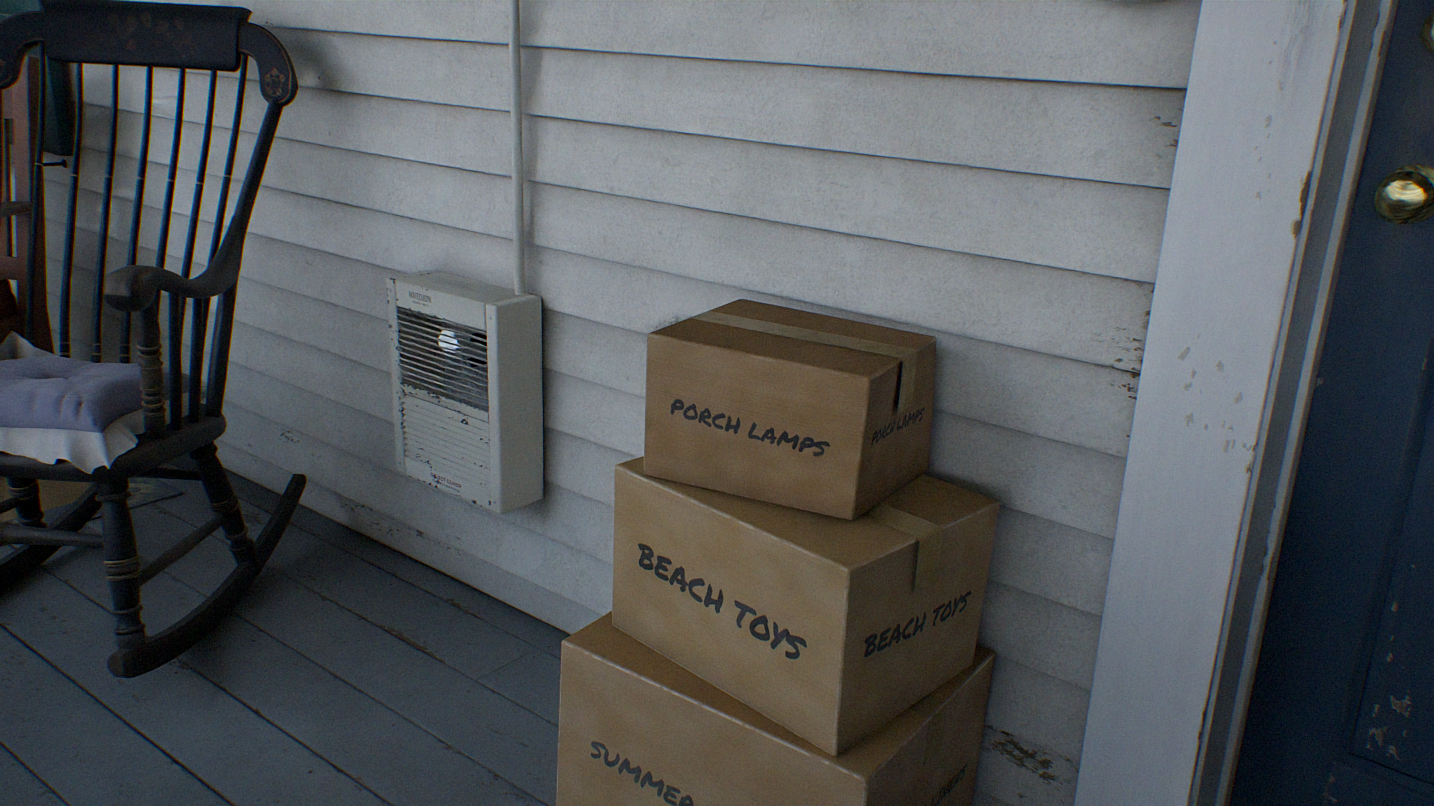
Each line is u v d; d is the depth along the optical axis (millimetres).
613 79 1822
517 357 2009
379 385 2415
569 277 1985
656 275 1864
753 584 1397
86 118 2949
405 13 2091
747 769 1420
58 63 2909
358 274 2374
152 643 1948
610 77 1826
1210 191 1283
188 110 2625
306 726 1893
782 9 1602
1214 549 1370
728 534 1409
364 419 2483
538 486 2122
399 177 2217
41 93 2254
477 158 2054
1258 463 1329
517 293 2025
